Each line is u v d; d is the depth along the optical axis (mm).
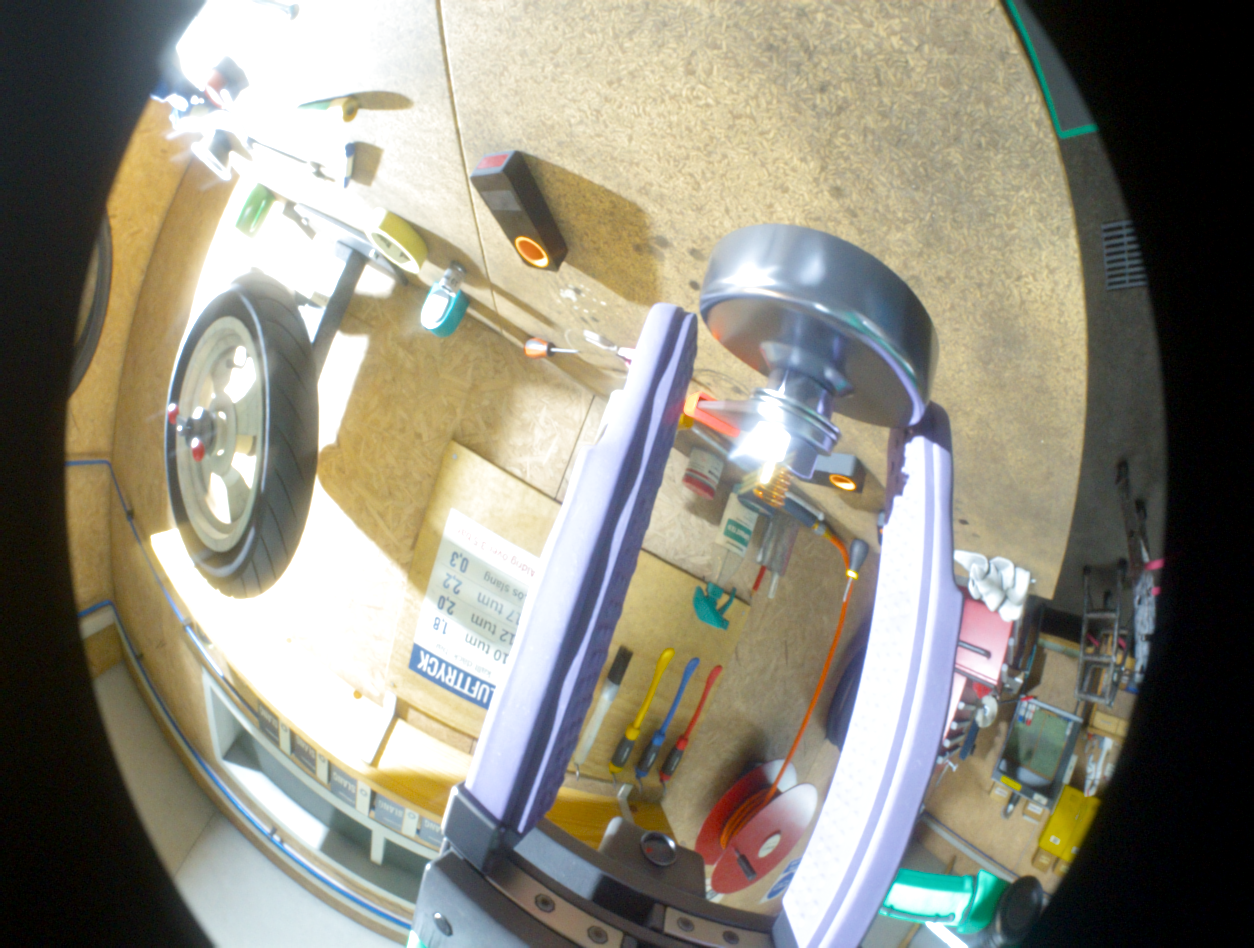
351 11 56
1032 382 67
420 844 514
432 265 386
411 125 150
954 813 1397
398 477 520
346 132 157
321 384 465
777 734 789
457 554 539
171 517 286
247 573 227
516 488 566
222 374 232
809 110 73
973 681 624
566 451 604
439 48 93
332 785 347
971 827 1064
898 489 56
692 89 91
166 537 215
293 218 331
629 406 64
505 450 574
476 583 549
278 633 413
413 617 517
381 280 492
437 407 538
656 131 116
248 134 128
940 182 56
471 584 547
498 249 281
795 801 596
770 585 648
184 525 178
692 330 71
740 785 663
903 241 88
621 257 217
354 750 370
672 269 202
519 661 52
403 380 517
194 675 289
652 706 651
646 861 60
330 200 285
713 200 137
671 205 154
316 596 467
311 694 384
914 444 51
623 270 230
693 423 418
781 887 919
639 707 643
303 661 424
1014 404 85
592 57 92
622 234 194
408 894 509
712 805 739
